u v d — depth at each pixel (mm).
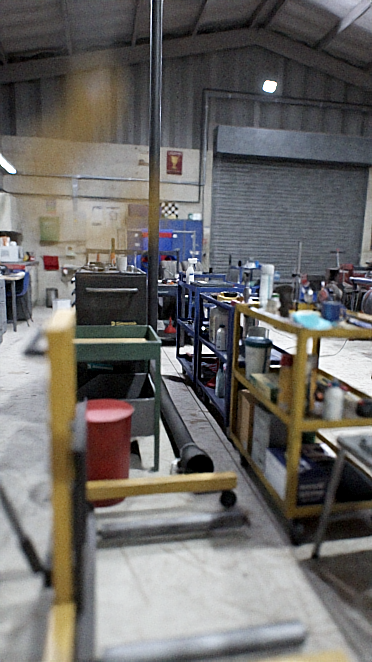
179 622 1372
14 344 5247
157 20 3594
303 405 1635
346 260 10094
